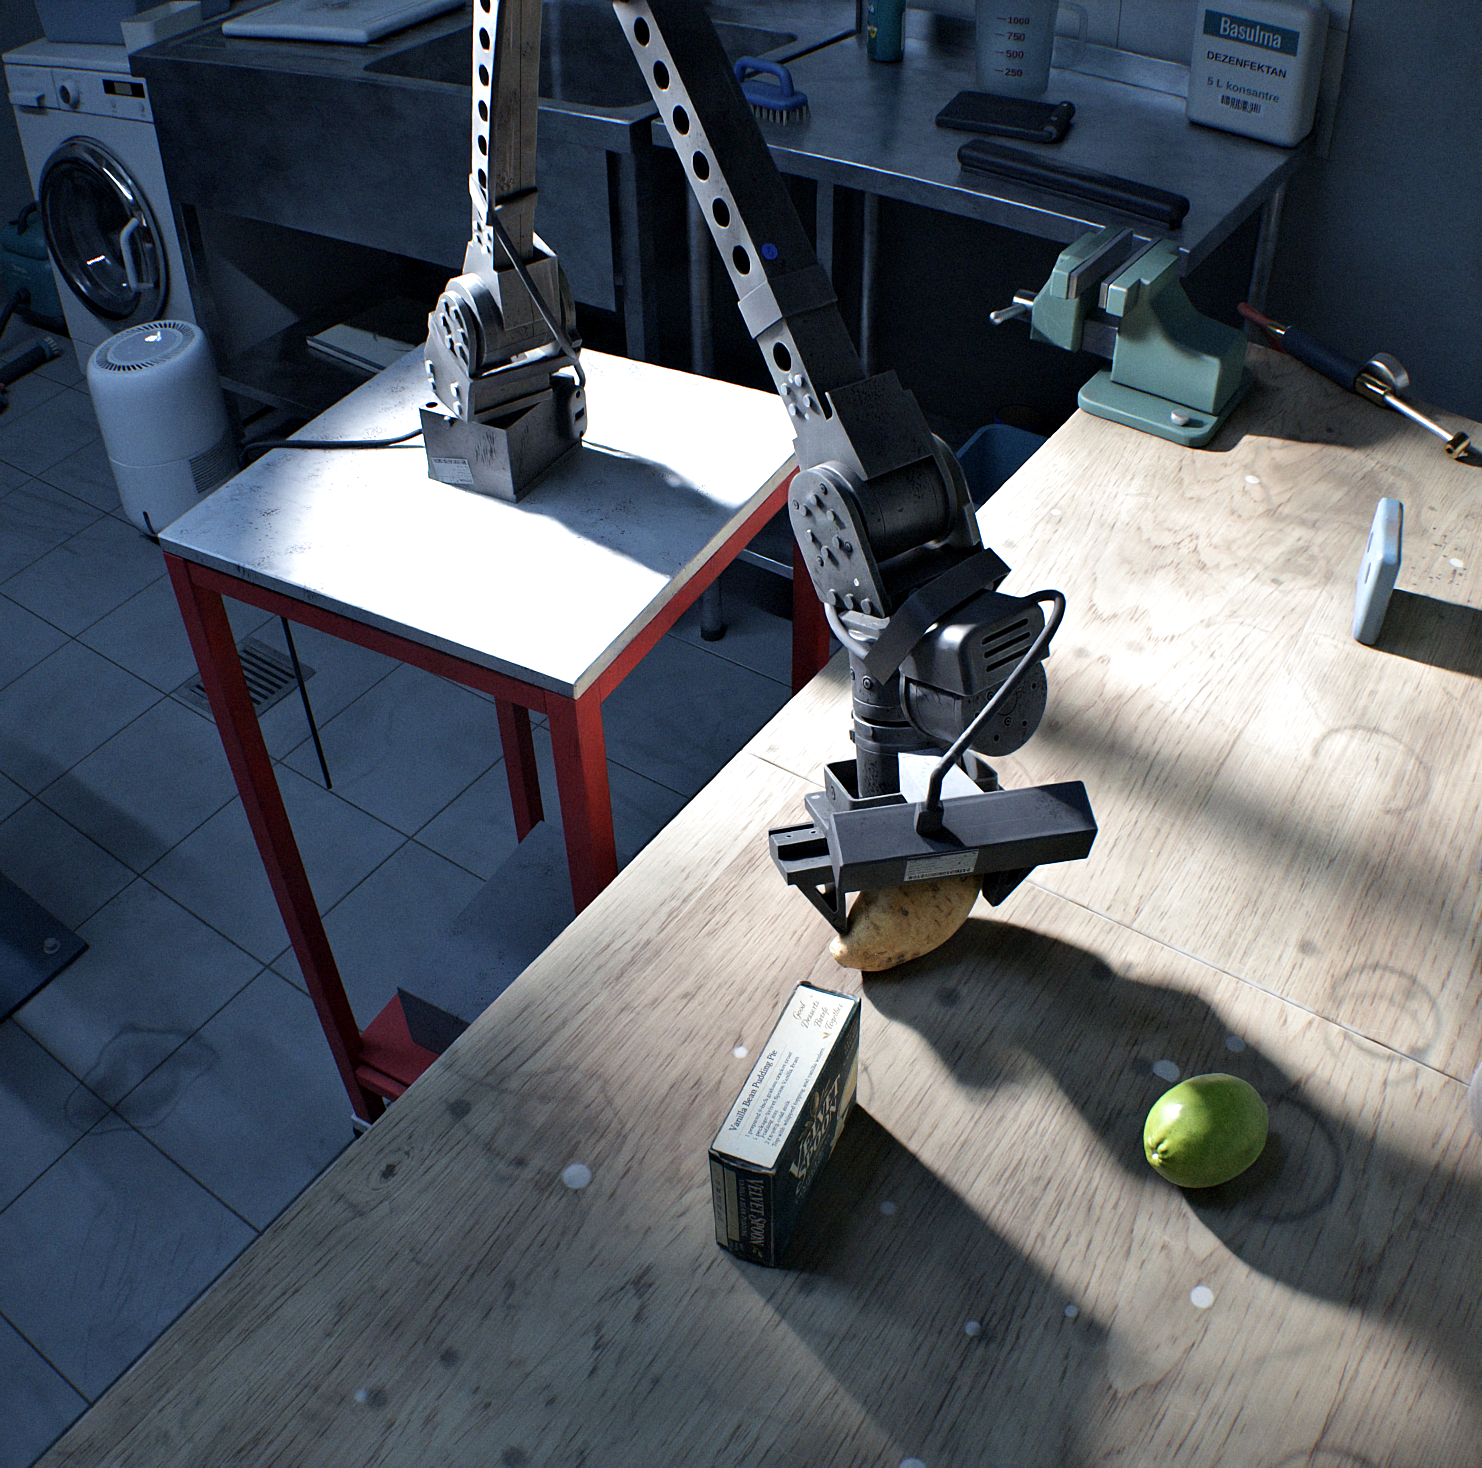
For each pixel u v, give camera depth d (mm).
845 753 955
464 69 2315
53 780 2235
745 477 1133
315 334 2925
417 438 1192
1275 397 1309
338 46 2248
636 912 859
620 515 1097
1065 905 855
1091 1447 612
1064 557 1114
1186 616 1058
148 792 2210
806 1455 616
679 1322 668
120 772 2245
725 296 2730
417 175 2126
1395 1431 603
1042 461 1218
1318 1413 615
